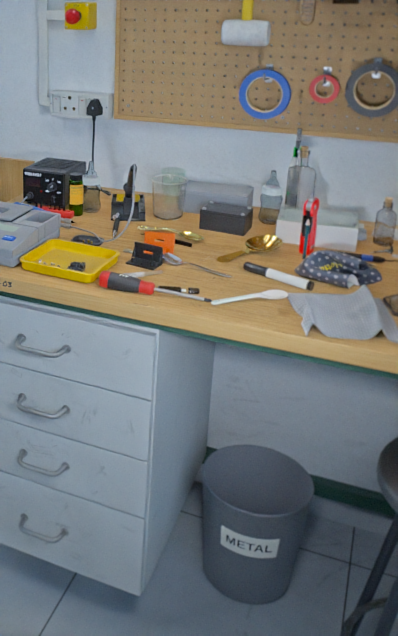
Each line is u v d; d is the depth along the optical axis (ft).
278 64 5.217
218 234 4.955
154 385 4.178
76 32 5.954
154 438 4.308
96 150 6.156
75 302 4.070
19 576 5.464
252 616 5.058
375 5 4.809
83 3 5.669
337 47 4.995
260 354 5.937
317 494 5.705
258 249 4.654
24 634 4.949
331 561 5.540
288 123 5.342
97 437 4.401
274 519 4.835
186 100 5.617
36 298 4.413
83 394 4.363
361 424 5.680
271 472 5.558
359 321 3.607
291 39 5.127
